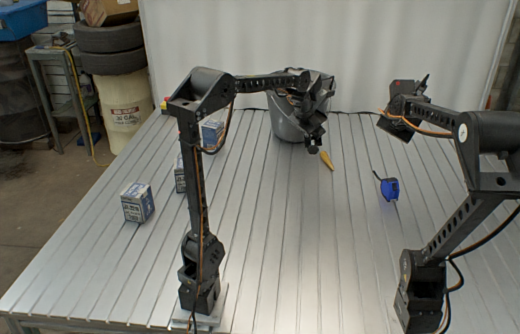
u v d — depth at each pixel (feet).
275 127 5.753
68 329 3.461
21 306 3.402
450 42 5.856
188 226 4.310
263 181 4.950
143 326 3.251
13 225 8.977
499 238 4.030
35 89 11.379
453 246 2.531
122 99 10.570
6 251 8.277
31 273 3.717
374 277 3.620
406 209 4.444
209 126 5.487
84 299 3.455
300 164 5.275
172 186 4.885
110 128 11.141
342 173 5.078
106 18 9.281
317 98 4.066
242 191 4.776
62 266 3.818
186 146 2.624
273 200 4.683
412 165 5.217
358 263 3.767
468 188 2.012
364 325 3.205
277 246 3.975
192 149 2.582
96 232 4.189
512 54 11.383
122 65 9.955
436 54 5.961
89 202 4.633
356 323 3.216
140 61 10.264
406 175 5.020
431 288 3.045
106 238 4.109
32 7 10.450
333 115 6.547
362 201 4.643
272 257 3.848
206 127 5.486
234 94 2.759
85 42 9.613
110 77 10.225
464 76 6.137
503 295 3.432
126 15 9.659
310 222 4.278
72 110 11.271
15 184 10.366
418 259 2.860
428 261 2.771
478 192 1.951
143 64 10.386
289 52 6.263
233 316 3.293
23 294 3.544
